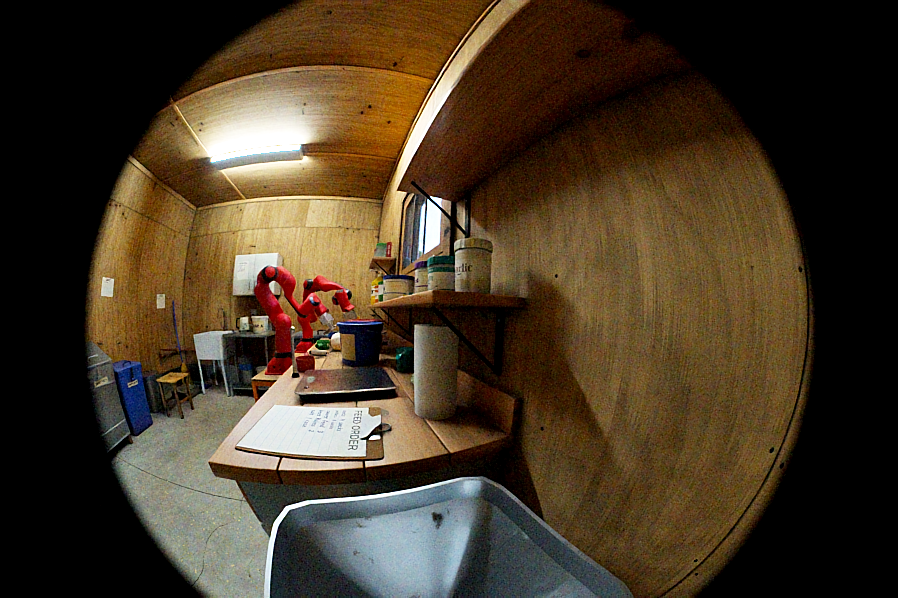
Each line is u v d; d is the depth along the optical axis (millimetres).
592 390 284
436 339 491
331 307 2943
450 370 512
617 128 175
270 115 834
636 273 217
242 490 218
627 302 234
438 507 241
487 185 525
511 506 213
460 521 238
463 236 662
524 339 432
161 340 1198
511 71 164
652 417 188
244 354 2364
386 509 214
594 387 282
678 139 97
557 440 337
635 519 159
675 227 152
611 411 249
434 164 464
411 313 1231
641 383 211
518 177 411
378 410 528
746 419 64
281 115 899
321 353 1100
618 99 143
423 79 895
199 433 975
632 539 146
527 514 187
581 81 144
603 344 271
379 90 966
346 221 2883
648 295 204
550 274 364
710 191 90
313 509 171
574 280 317
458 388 659
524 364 431
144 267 728
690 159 96
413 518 223
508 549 178
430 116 1027
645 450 187
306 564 112
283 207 2399
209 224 1792
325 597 83
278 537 108
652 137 131
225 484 675
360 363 961
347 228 2905
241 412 1622
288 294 1208
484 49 126
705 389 126
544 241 370
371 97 1031
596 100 172
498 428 467
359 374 742
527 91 202
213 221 1823
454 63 666
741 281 81
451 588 172
